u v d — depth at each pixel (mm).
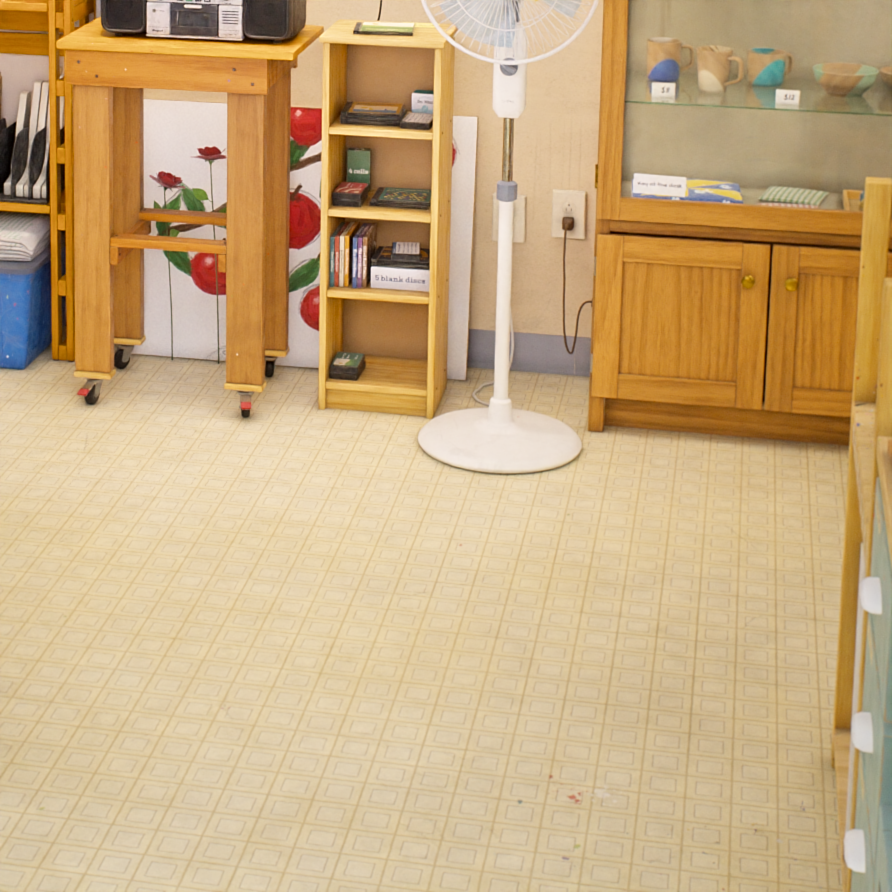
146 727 3782
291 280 5652
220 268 5237
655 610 4254
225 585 4351
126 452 5057
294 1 5181
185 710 3843
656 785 3603
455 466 4987
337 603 4274
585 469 4975
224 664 4016
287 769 3645
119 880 3316
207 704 3865
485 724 3802
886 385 2941
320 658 4043
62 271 5840
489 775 3631
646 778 3625
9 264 5584
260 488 4849
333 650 4075
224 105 5682
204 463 4993
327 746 3722
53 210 5615
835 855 3400
